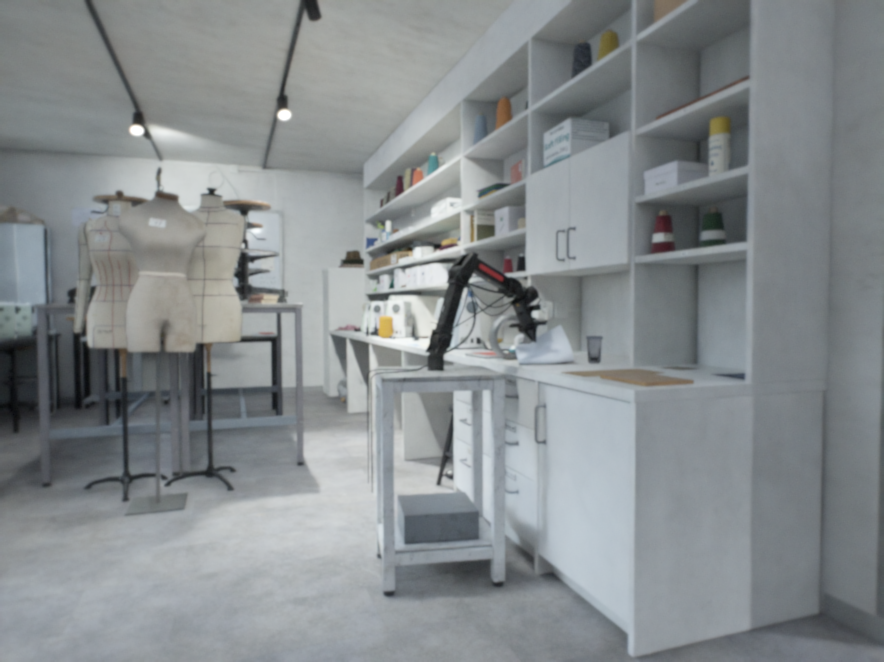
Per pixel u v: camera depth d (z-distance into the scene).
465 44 3.647
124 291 3.082
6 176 5.944
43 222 5.930
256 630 1.786
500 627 1.798
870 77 1.710
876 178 1.698
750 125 1.730
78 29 3.432
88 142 5.735
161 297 2.721
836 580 1.830
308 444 4.257
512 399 2.315
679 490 1.668
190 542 2.467
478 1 3.138
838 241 1.807
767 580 1.789
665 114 2.130
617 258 2.300
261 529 2.610
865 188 1.728
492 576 2.069
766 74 1.722
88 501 3.003
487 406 2.542
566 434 1.945
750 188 1.734
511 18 3.161
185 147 5.924
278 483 3.301
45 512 2.841
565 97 2.786
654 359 2.283
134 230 2.694
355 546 2.418
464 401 2.791
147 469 3.604
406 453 3.796
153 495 3.096
